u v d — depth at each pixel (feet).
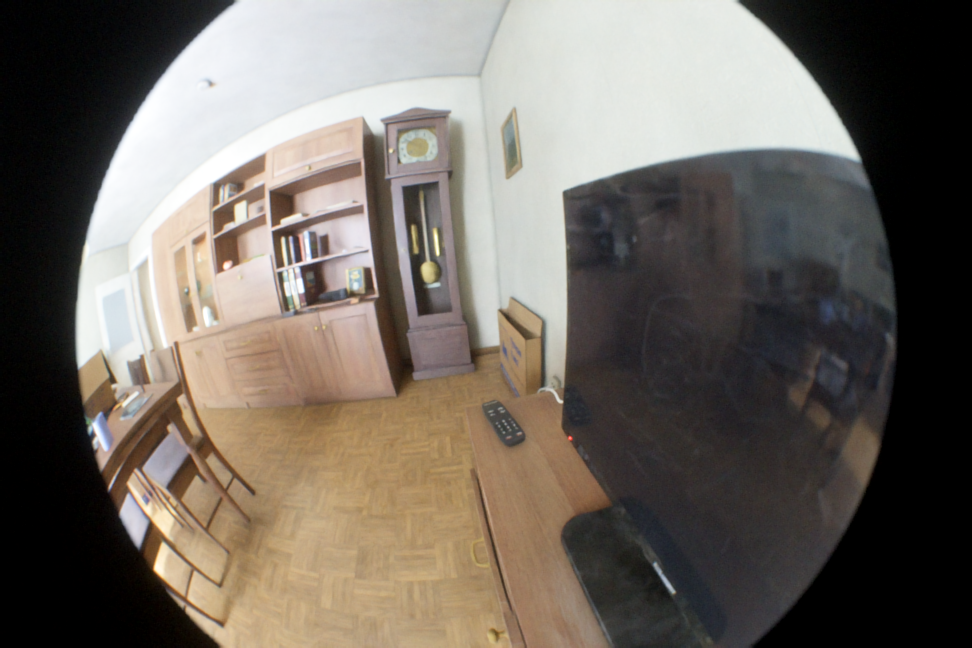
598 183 0.847
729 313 0.426
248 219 4.052
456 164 5.857
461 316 6.253
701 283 0.504
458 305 6.154
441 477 3.532
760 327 0.337
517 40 2.454
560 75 1.976
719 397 0.466
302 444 4.063
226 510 1.993
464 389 5.931
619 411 0.951
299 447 3.967
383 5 1.584
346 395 5.599
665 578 0.505
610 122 1.633
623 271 0.832
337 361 5.140
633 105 1.289
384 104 4.840
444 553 2.310
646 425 0.779
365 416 5.063
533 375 4.406
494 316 7.386
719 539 0.346
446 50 3.613
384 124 4.346
